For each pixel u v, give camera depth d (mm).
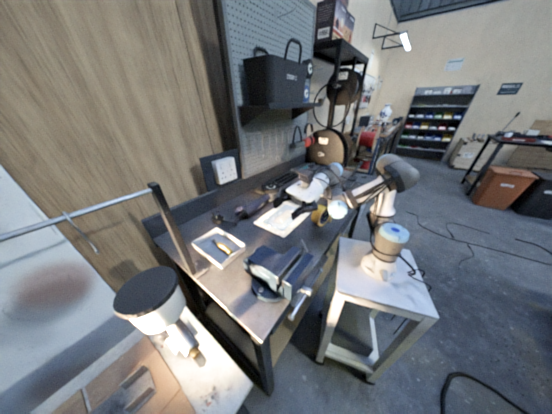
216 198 1028
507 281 1531
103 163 722
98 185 727
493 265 1681
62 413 417
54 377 701
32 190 599
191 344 363
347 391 958
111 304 801
